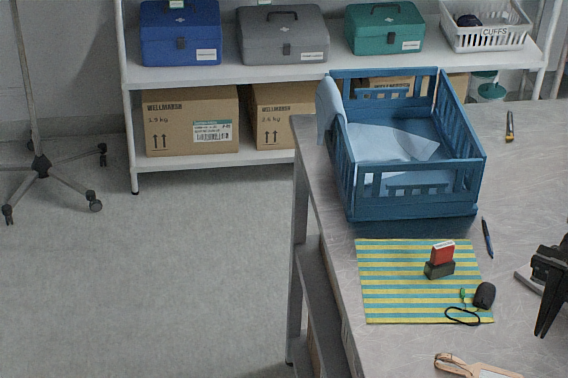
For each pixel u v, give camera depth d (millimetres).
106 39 3588
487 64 3420
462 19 3559
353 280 1856
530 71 4016
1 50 3547
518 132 2302
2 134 3785
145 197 3541
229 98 3391
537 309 1809
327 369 2196
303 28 3340
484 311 1795
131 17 3545
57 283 3151
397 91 2259
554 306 1288
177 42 3254
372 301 1806
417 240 1956
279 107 3453
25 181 3433
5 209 3310
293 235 2533
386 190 2076
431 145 2219
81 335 2967
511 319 1785
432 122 2303
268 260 3281
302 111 3482
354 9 3452
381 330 1750
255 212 3492
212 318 3046
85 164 3695
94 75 3683
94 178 3624
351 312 1785
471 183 1969
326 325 2309
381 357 1696
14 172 3637
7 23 3479
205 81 3270
